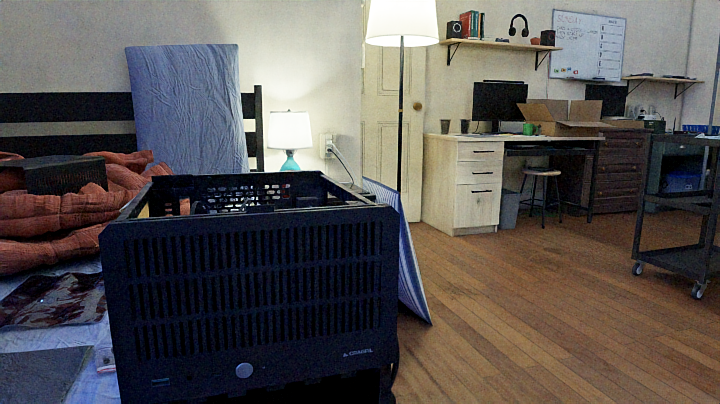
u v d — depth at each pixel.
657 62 4.552
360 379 0.522
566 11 4.060
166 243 0.330
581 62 4.227
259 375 0.374
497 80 3.698
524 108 3.650
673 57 4.612
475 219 3.383
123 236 0.319
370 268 0.387
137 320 0.334
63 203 1.081
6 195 1.077
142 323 0.336
